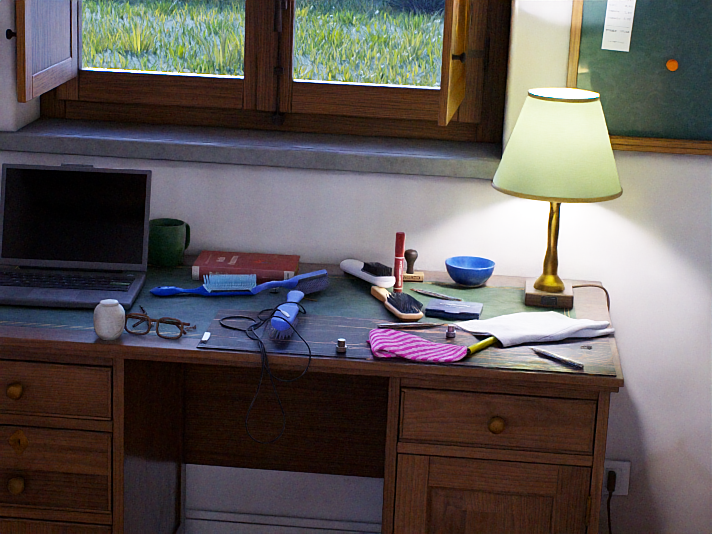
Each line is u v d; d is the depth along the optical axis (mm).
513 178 3197
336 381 3579
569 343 3047
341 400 3590
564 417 2916
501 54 3618
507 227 3520
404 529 3002
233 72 11504
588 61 3399
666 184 3464
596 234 3507
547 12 3392
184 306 3188
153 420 3313
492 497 2976
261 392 3602
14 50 3526
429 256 3553
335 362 2902
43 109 3747
